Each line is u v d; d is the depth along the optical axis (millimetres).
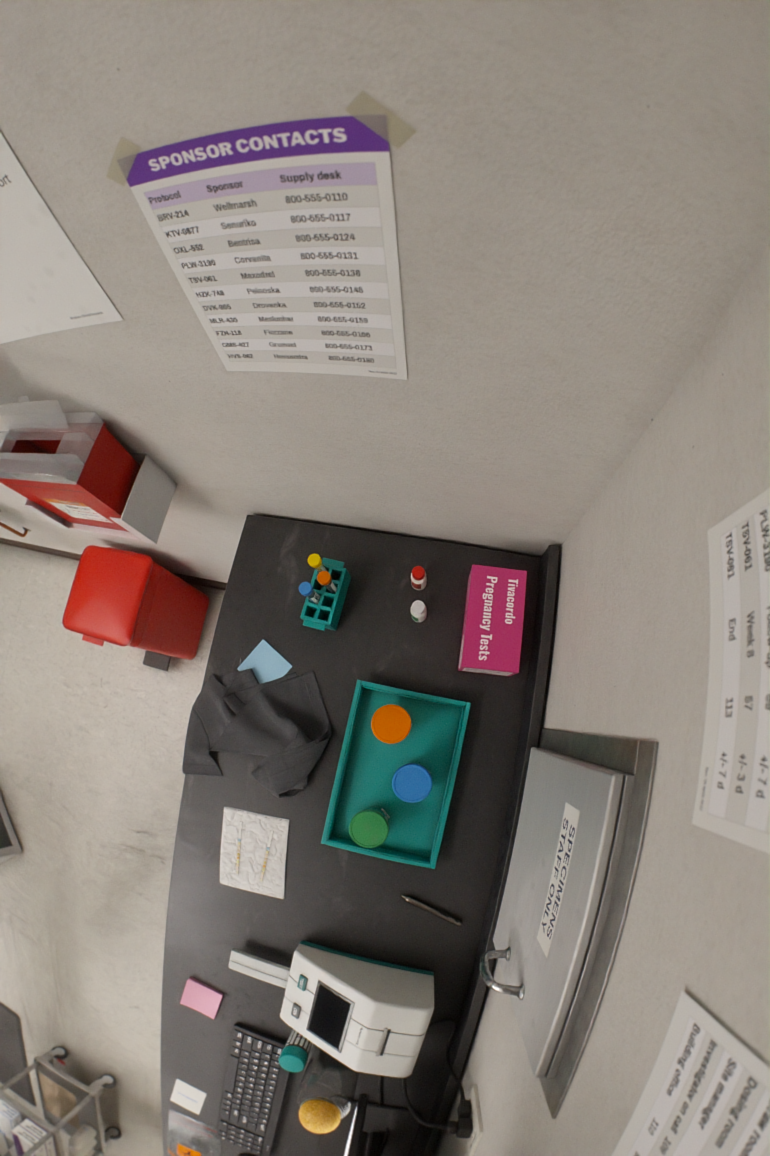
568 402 445
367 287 345
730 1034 123
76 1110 758
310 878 699
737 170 169
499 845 708
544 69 149
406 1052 477
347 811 734
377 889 691
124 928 1384
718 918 184
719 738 245
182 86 166
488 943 595
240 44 143
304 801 743
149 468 738
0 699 1699
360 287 346
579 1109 198
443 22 131
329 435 596
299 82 173
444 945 653
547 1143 201
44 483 598
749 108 127
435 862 678
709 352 310
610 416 449
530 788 615
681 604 338
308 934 665
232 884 692
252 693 794
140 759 1619
